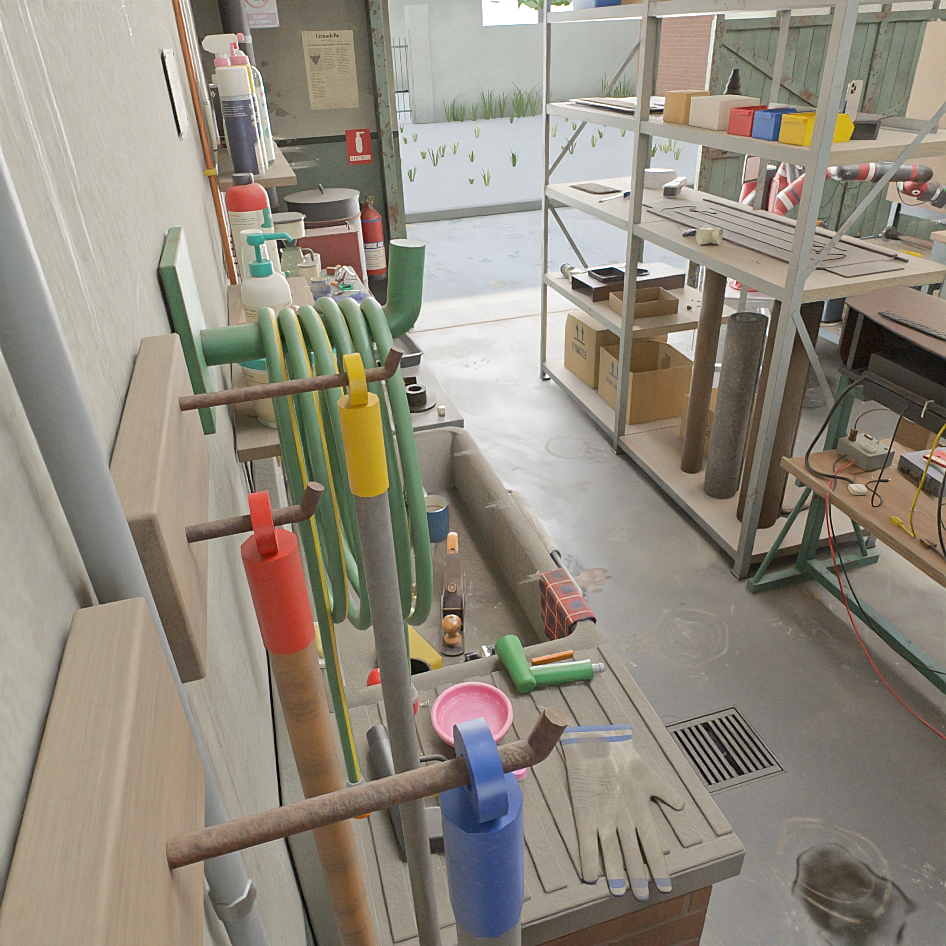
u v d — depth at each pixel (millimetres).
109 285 365
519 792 214
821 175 2009
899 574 2710
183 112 1164
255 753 594
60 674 189
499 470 3473
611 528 3034
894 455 2354
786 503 2902
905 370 1954
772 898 1732
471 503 1921
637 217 2990
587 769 1056
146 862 167
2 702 163
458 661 1492
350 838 428
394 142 4596
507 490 1891
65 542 226
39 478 214
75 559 232
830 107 1920
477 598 1656
